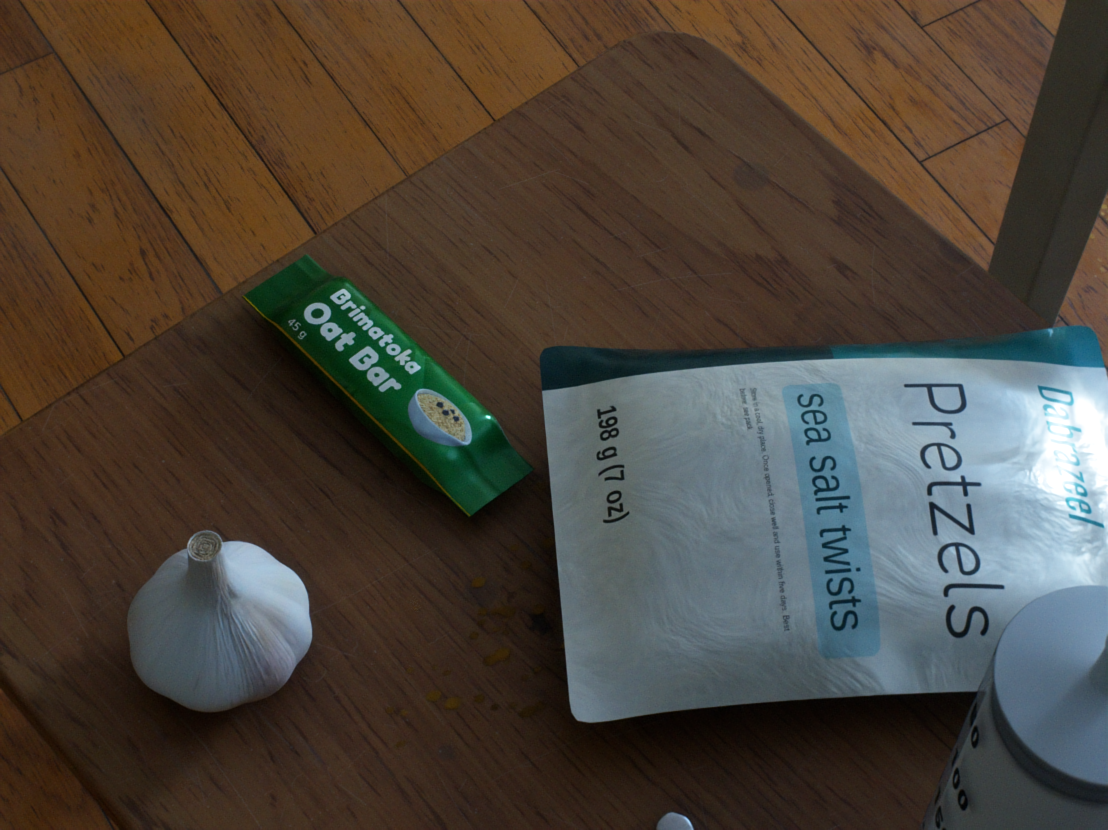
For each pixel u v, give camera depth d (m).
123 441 0.857
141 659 0.779
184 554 0.790
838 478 0.802
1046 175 1.320
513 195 0.924
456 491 0.838
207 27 1.844
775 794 0.790
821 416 0.818
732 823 0.784
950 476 0.804
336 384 0.855
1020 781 0.584
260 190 1.759
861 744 0.801
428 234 0.912
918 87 1.835
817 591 0.783
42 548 0.832
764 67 1.841
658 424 0.822
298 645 0.786
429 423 0.841
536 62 1.836
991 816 0.607
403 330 0.867
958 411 0.825
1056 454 0.824
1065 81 1.263
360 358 0.855
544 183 0.928
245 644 0.771
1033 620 0.585
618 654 0.785
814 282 0.906
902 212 0.926
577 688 0.783
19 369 1.665
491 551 0.837
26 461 0.851
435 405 0.845
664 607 0.787
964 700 0.812
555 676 0.811
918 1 1.884
